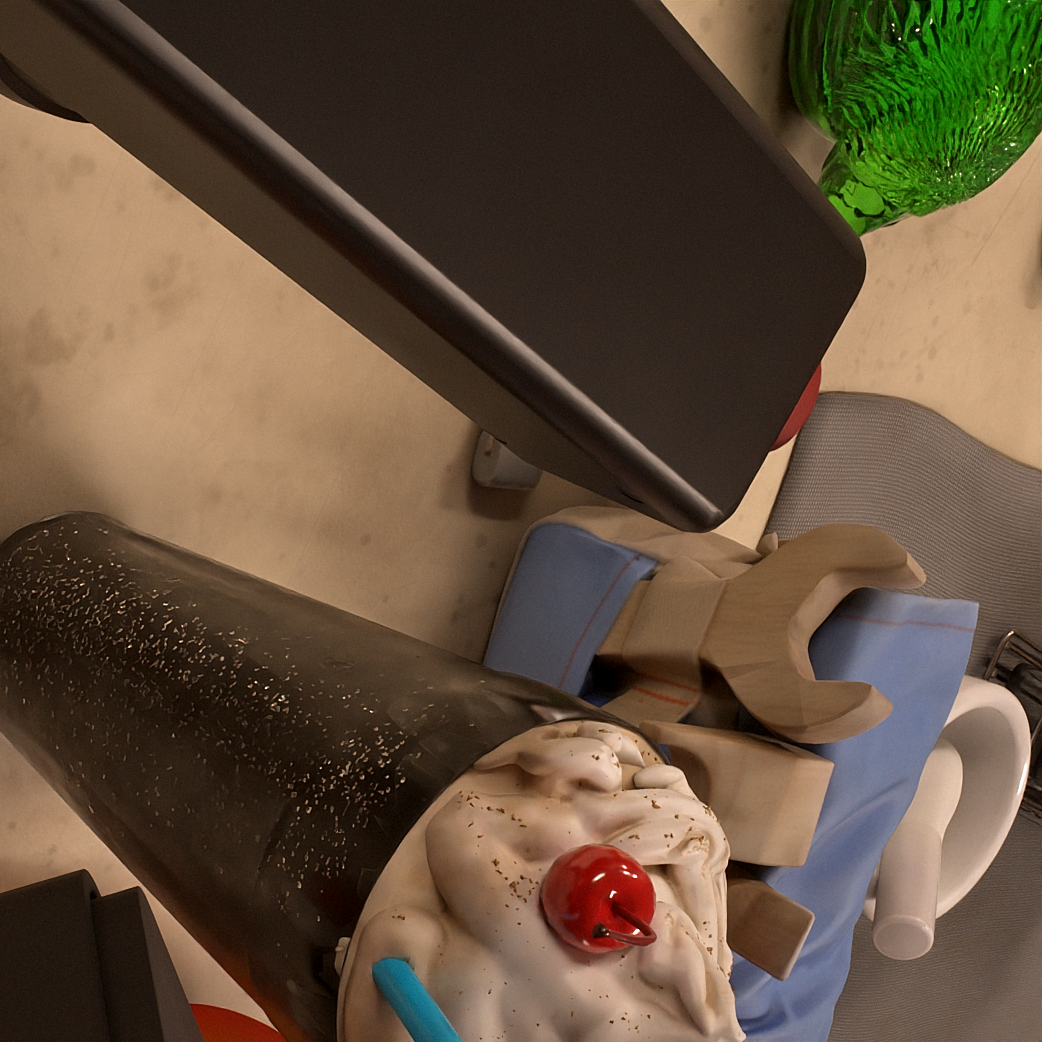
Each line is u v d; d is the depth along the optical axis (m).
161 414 0.508
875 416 0.718
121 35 0.214
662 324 0.289
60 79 0.242
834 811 0.552
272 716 0.396
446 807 0.363
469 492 0.593
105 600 0.450
